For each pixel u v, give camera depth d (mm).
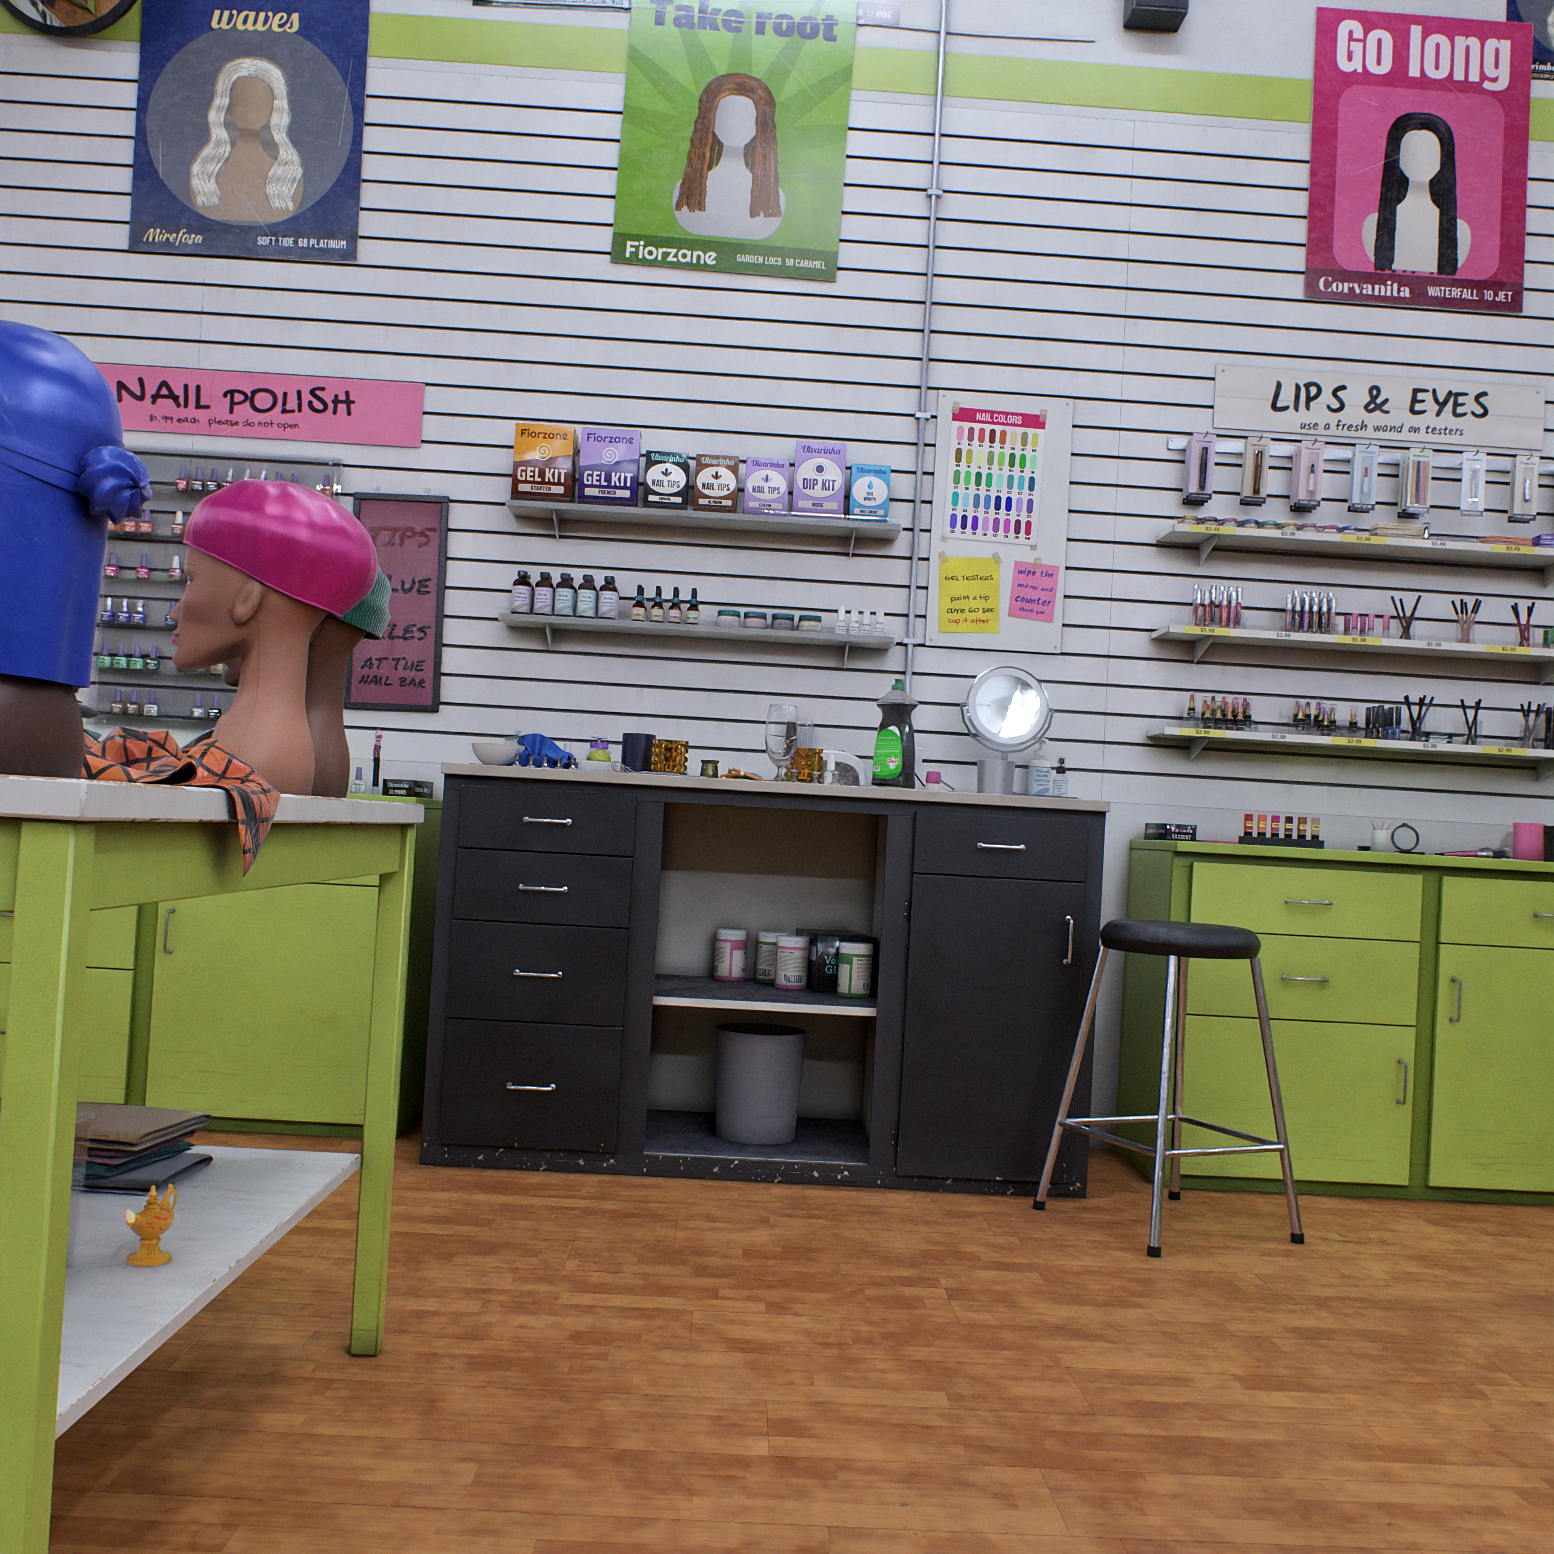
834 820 4060
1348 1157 3652
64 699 1225
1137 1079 3882
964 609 4085
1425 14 4181
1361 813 4113
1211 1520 1835
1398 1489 1955
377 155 4084
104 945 3667
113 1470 1798
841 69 4121
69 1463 1809
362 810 1921
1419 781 4120
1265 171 4155
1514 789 4128
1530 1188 3663
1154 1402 2221
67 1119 1127
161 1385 2068
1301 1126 3651
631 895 3484
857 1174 3482
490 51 4099
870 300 4126
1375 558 4147
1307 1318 2669
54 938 1108
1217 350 4150
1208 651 4113
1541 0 4190
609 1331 2398
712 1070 4032
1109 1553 1734
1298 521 4131
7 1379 1098
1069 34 4150
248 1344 2245
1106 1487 1915
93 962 3665
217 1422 1956
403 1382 2133
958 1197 3435
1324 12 4166
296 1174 2087
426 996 3960
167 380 4045
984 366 4117
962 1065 3476
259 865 1586
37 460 1173
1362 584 4131
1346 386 4139
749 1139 3646
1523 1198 3682
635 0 4110
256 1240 1762
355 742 4039
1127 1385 2286
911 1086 3471
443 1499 1776
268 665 1863
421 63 4094
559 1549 1670
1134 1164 3862
